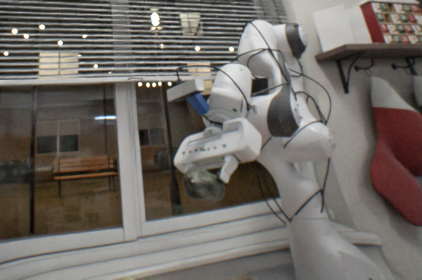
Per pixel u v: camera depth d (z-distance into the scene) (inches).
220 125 28.43
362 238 42.35
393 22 55.76
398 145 48.80
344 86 52.81
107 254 37.73
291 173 36.20
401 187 45.93
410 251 44.67
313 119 36.91
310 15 57.32
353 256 32.56
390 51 52.63
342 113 50.74
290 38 40.70
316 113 50.57
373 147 49.72
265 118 29.06
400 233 45.23
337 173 46.15
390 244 44.21
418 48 52.20
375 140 50.37
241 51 38.06
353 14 54.08
